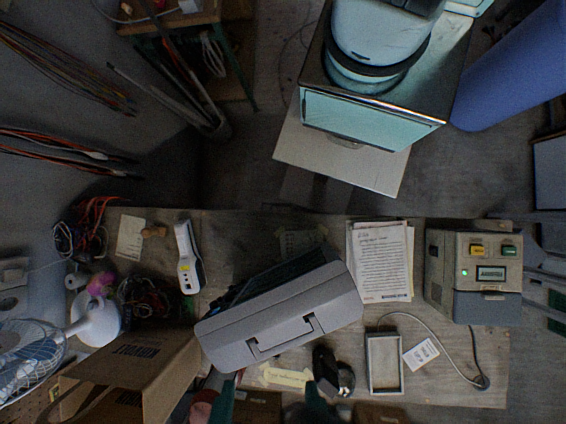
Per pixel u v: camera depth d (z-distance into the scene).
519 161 1.339
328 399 1.426
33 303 0.569
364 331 0.536
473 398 0.492
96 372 0.398
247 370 0.569
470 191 1.374
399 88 0.291
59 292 0.642
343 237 0.554
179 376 0.476
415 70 0.289
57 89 0.617
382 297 0.515
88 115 0.727
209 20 0.765
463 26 0.283
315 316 0.333
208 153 1.625
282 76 1.580
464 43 0.282
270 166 1.558
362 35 0.238
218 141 1.565
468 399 0.493
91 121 0.740
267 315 0.336
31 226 0.566
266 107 1.584
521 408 1.259
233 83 1.415
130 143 0.934
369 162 0.523
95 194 0.771
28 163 0.555
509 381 1.279
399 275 0.512
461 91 1.229
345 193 1.469
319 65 0.308
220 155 1.612
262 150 1.572
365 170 0.523
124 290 0.577
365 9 0.220
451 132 1.407
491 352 0.492
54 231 0.574
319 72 0.307
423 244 0.528
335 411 1.415
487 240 0.394
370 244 0.525
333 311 0.327
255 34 1.433
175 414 1.105
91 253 0.585
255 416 1.280
